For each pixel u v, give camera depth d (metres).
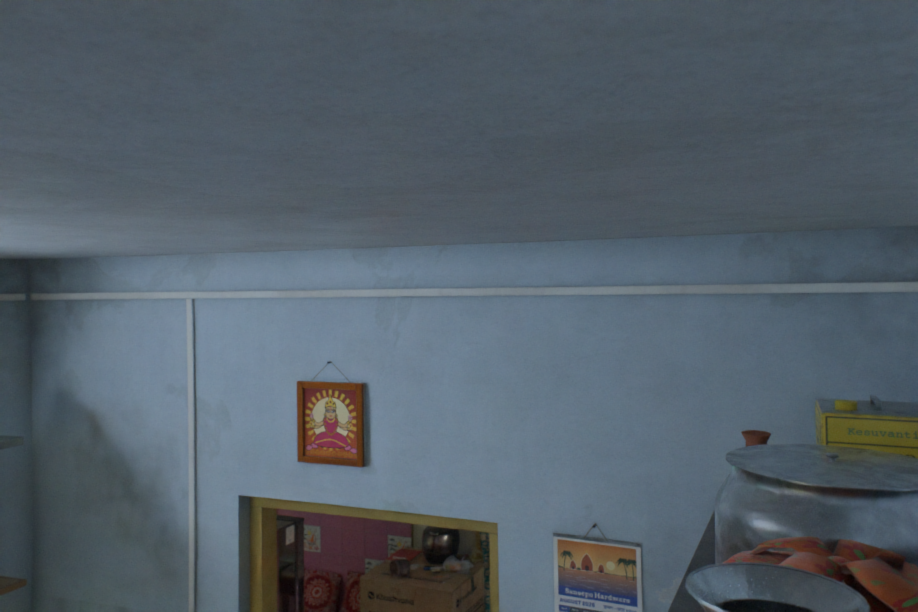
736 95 0.581
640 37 0.439
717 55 0.479
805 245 2.168
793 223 1.878
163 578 3.092
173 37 0.431
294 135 0.701
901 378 2.091
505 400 2.520
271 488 2.887
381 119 0.638
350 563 6.308
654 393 2.335
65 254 2.935
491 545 2.617
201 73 0.501
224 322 2.953
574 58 0.476
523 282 2.486
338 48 0.450
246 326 2.914
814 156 0.876
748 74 0.524
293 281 2.828
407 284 2.648
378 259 2.689
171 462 3.067
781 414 2.202
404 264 2.651
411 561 5.783
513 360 2.506
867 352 2.118
